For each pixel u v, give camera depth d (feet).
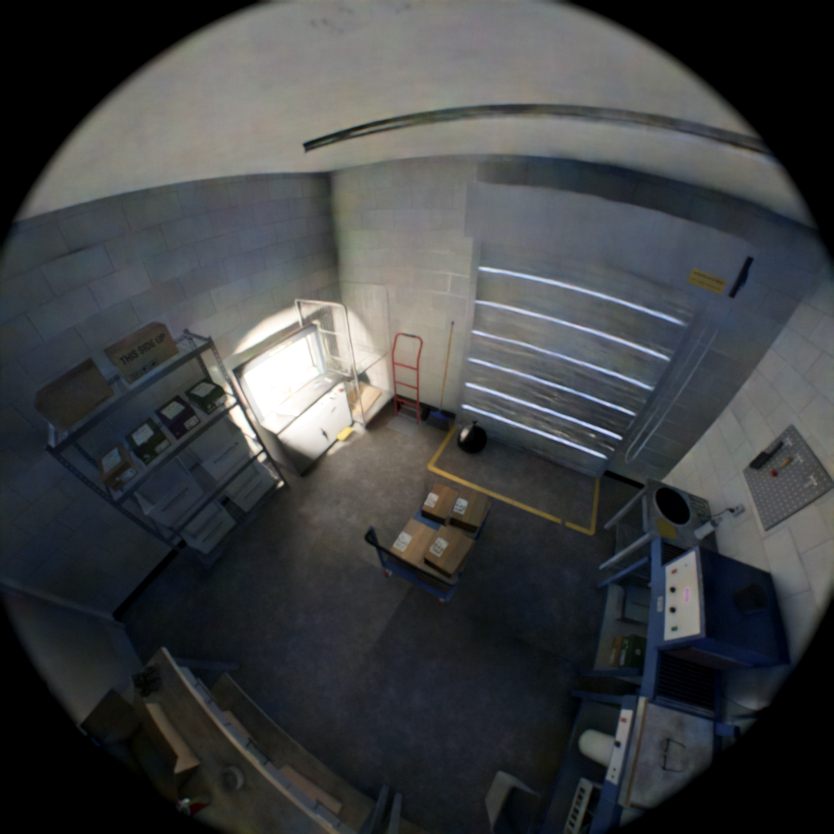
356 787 3.237
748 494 3.837
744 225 3.022
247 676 4.789
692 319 4.679
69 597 3.795
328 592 6.655
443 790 3.213
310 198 7.113
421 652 5.560
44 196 1.645
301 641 5.627
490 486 9.214
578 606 6.068
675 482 7.045
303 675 5.007
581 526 7.870
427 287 8.442
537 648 5.419
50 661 2.227
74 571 3.953
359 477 9.569
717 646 2.216
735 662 2.163
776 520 2.880
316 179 6.905
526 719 4.205
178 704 2.466
